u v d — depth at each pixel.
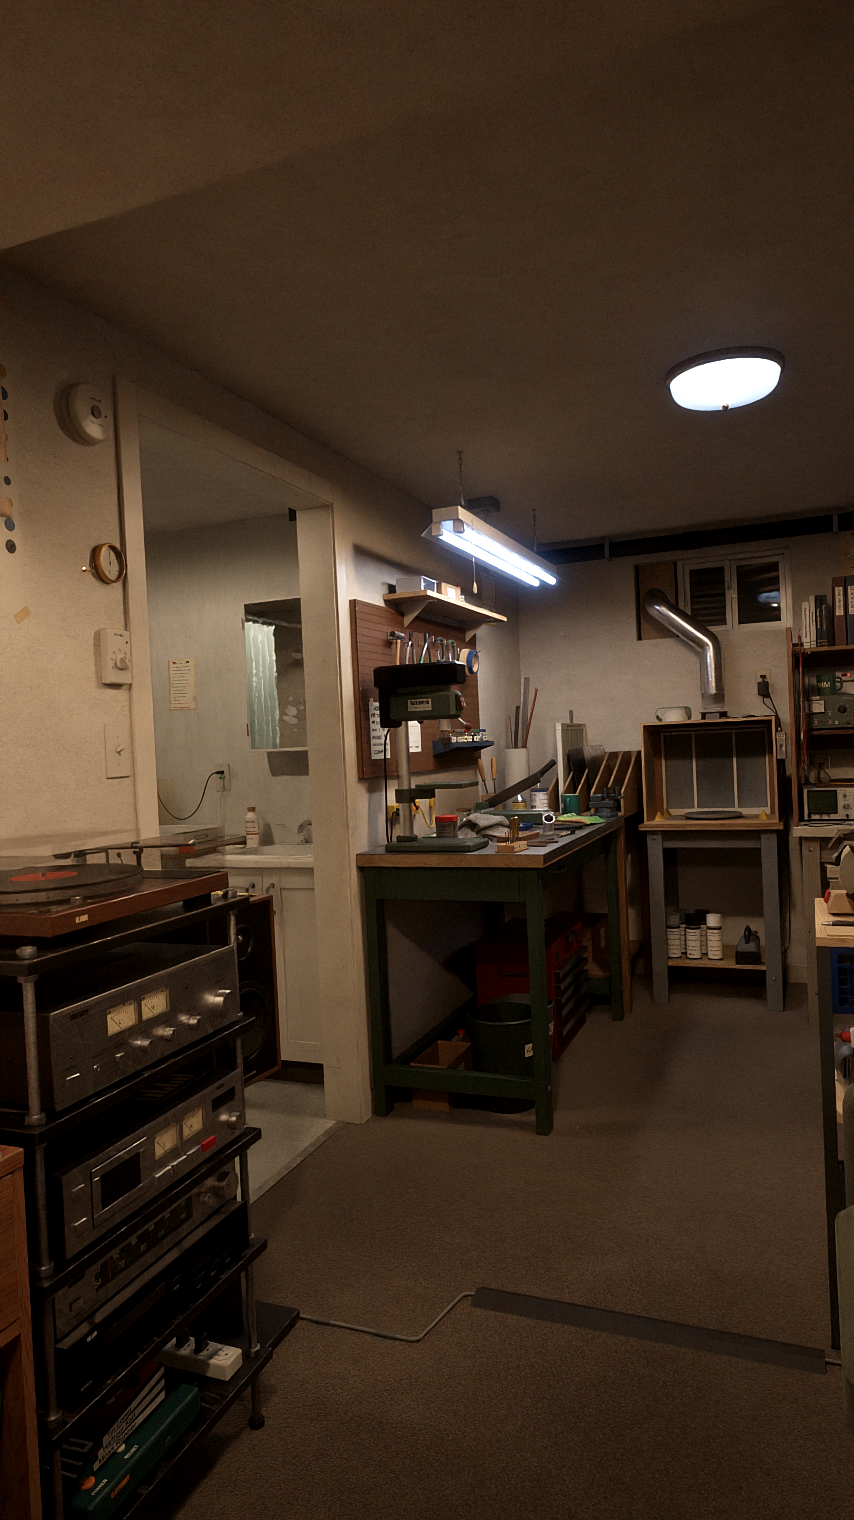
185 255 1.792
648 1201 2.435
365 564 3.210
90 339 1.997
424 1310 2.013
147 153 1.137
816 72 1.370
